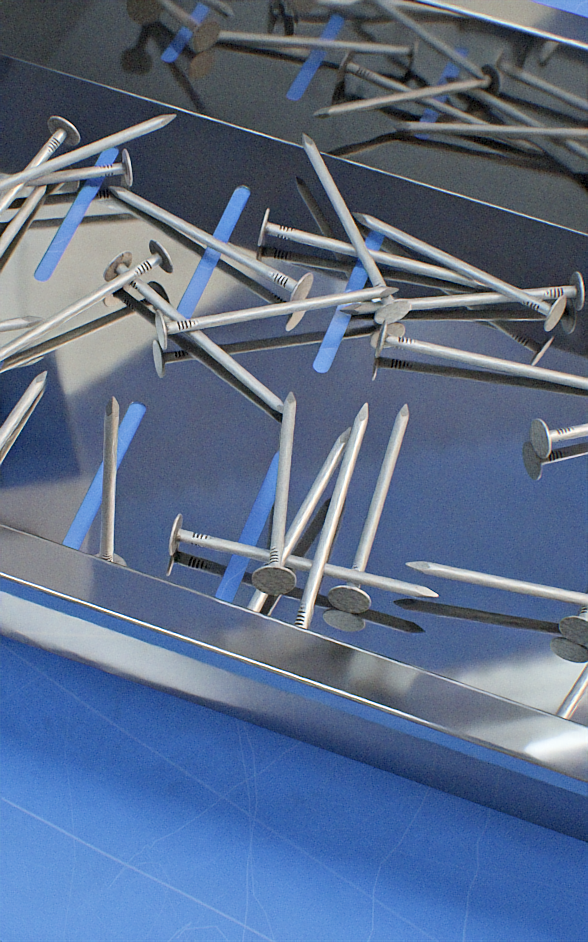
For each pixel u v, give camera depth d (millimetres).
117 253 511
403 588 446
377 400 489
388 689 374
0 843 415
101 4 525
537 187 521
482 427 487
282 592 443
